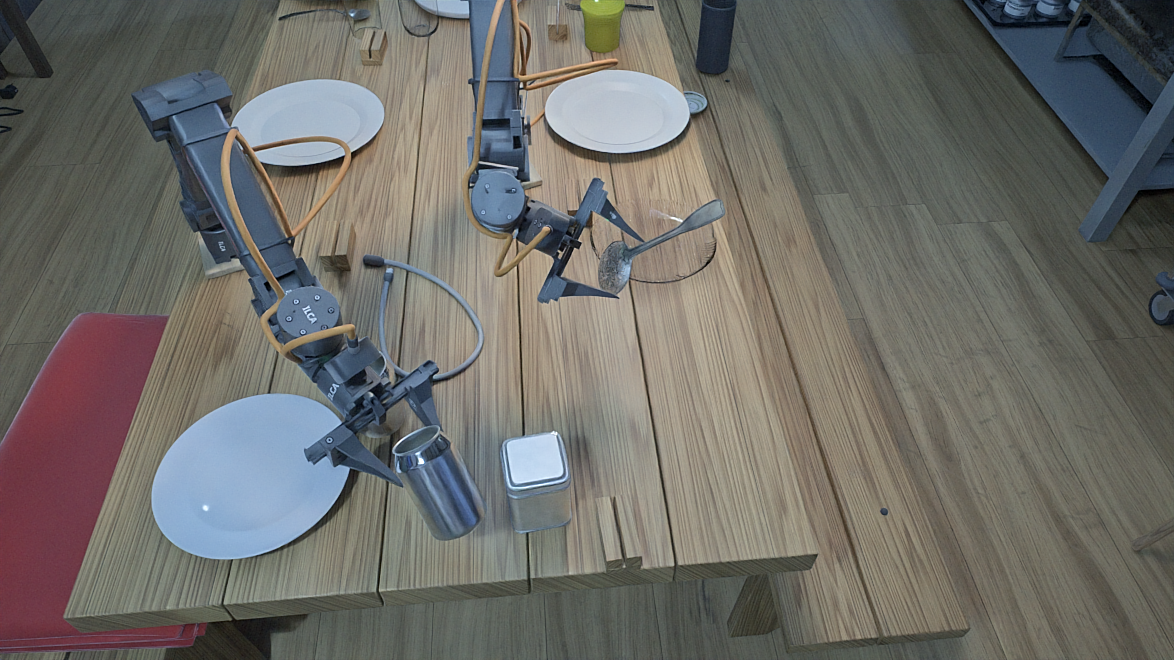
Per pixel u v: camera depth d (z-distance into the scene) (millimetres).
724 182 1870
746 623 1578
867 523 1294
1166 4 2393
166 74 2980
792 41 3211
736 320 1176
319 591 896
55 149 2668
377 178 1383
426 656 1596
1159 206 2561
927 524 1295
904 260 2376
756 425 1054
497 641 1617
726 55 2143
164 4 3331
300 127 1466
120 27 3202
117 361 1449
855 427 1418
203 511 942
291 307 826
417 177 1387
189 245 1701
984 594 1698
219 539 913
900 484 1343
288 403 1037
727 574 953
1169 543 1783
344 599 904
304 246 1267
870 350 2142
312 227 1297
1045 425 1990
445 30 1720
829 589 1220
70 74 2970
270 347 1129
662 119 1501
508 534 945
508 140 974
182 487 957
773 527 956
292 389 1081
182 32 3183
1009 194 2589
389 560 921
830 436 1405
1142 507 1842
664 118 1502
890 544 1271
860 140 2772
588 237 1291
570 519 955
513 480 877
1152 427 1991
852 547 1275
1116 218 2372
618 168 1411
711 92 2121
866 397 1462
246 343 1133
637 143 1434
